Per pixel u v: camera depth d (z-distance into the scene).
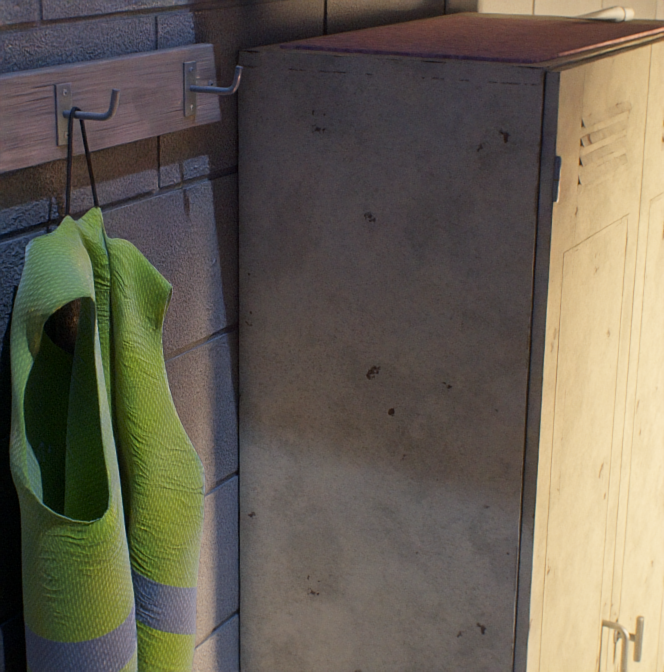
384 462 1.792
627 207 1.862
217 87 1.621
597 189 1.741
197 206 1.735
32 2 1.423
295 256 1.787
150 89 1.576
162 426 1.519
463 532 1.760
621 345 1.928
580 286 1.736
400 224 1.704
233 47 1.756
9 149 1.388
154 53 1.575
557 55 1.669
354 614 1.869
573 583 1.888
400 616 1.834
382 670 1.868
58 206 1.503
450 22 2.092
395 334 1.742
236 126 1.787
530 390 1.674
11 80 1.376
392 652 1.854
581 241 1.715
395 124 1.677
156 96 1.588
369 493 1.814
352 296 1.760
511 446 1.700
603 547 1.992
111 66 1.509
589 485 1.889
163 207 1.672
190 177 1.713
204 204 1.748
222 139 1.763
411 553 1.804
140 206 1.632
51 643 1.456
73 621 1.435
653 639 2.335
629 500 2.079
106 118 1.421
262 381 1.856
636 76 1.817
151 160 1.638
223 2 1.729
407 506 1.791
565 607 1.871
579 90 1.632
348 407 1.800
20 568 1.533
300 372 1.823
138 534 1.530
